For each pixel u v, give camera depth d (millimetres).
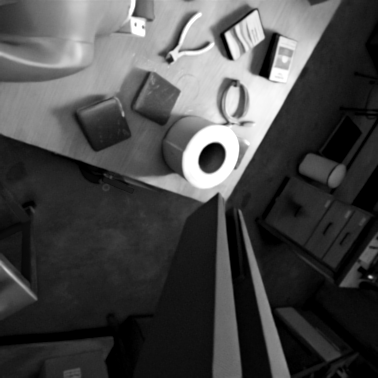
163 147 618
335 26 1810
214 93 632
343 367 3008
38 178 1261
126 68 508
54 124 487
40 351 1485
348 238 1711
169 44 529
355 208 1746
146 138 594
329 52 1891
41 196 1305
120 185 927
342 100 2220
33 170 1234
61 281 1581
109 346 1773
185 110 613
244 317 57
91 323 1861
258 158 1995
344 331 3466
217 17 554
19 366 1455
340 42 1904
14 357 1410
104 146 534
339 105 2229
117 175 1467
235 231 80
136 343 1840
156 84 532
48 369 1480
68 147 517
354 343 3343
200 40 558
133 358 1817
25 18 188
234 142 592
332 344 3211
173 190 698
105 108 502
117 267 1757
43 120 475
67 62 221
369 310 3404
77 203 1418
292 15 647
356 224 1699
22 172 1214
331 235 1797
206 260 60
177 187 700
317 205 1932
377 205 1645
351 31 1913
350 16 1842
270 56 650
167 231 1845
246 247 74
